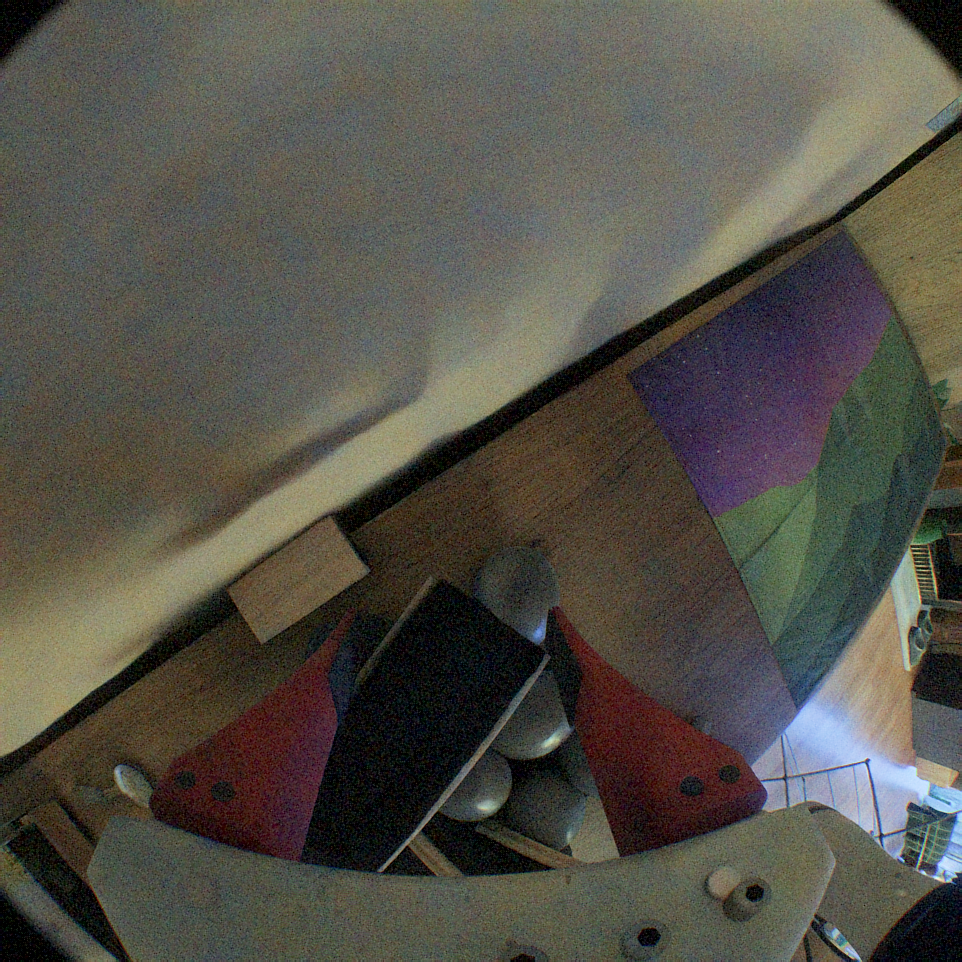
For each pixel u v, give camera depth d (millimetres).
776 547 339
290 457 130
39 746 333
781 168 122
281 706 77
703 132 72
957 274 289
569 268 125
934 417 405
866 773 1115
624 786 63
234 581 275
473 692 112
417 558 306
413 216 60
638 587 321
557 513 320
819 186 195
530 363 237
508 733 227
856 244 419
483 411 297
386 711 109
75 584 84
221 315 52
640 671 314
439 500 312
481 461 318
